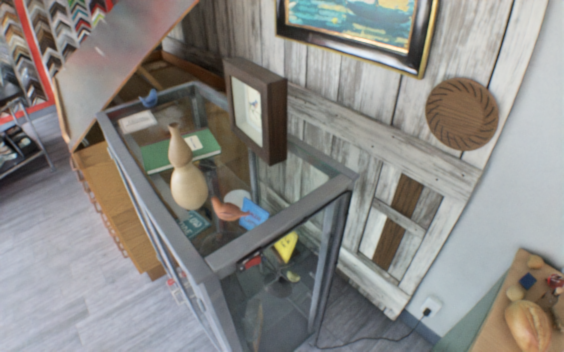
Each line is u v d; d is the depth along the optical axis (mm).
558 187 639
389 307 1344
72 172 2454
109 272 1640
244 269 496
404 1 728
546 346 478
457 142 780
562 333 532
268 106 579
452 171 825
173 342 1326
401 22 764
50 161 2419
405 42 783
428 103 799
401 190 1062
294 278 895
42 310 1381
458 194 836
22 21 2772
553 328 548
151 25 1134
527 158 687
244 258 485
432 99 785
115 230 1268
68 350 1222
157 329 1376
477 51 654
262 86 564
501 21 576
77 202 2135
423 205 1004
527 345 497
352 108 1073
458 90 719
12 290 1452
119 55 1158
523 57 570
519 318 534
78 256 1718
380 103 965
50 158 2642
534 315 520
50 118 3402
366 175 1158
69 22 3149
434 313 1162
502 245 836
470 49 666
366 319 1433
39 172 2451
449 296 1100
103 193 1147
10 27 2685
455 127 774
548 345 478
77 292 1507
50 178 2379
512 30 564
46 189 2253
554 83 565
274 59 1309
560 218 656
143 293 1543
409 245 1133
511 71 606
